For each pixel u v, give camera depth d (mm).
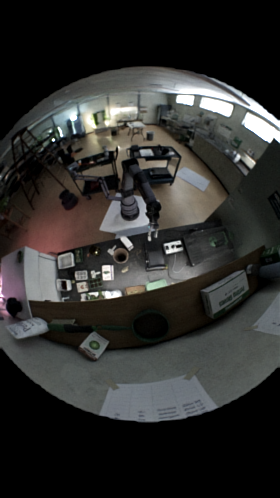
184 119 2749
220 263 910
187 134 2871
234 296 324
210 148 2161
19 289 364
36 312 296
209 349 193
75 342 285
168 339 326
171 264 891
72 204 1962
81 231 1888
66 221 1941
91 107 2006
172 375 131
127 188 735
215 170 2457
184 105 1960
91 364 178
